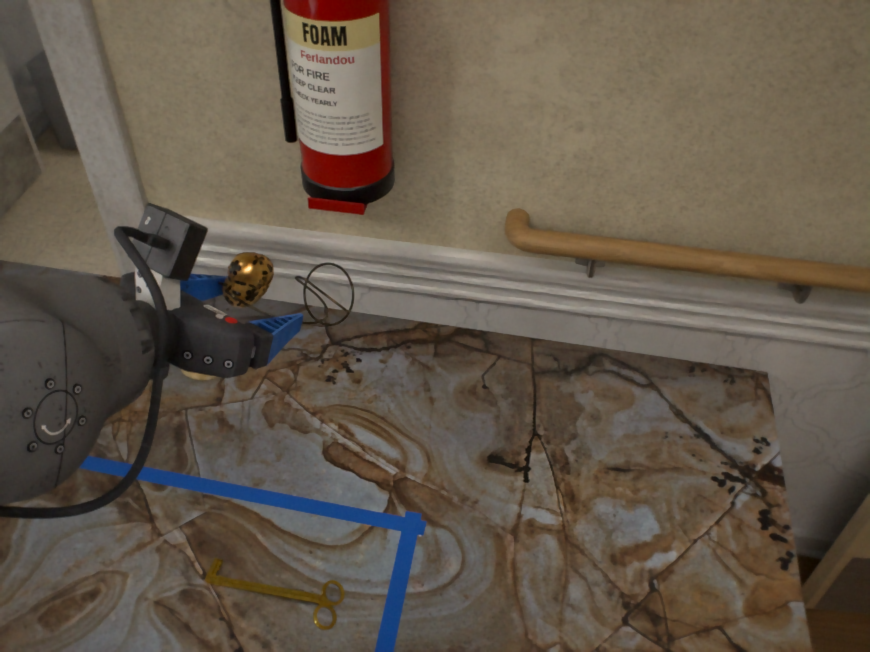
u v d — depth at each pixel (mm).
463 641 877
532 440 1080
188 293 666
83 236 2787
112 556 944
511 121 1270
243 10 1216
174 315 575
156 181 1480
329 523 981
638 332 1533
